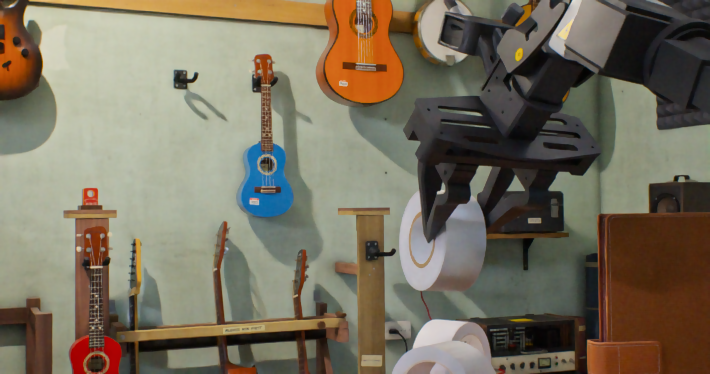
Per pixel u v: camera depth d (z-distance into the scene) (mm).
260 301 3348
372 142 3551
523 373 3351
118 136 3158
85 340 2701
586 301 3894
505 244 3786
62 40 3092
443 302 3659
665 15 475
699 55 442
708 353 735
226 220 3305
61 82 3087
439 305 3651
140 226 3180
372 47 3343
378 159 3560
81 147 3107
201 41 3286
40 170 3052
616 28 467
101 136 3135
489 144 601
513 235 3485
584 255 3948
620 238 725
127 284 3156
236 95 3333
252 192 3236
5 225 3004
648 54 473
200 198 3268
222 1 3302
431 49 3503
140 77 3194
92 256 2729
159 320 3197
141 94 3194
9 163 3014
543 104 598
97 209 2844
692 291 734
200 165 3272
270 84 3306
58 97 3082
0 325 2989
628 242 726
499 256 3773
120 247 3150
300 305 3234
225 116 3314
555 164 644
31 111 3046
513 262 3799
